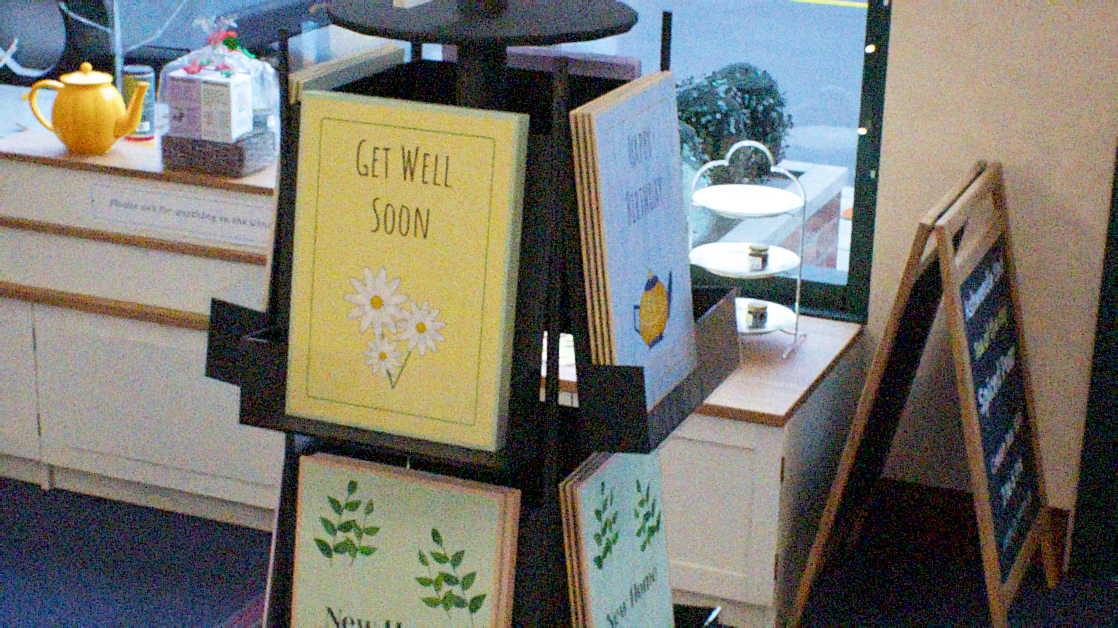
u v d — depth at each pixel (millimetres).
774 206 3792
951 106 3798
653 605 1186
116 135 3987
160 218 3908
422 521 1088
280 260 1083
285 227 1079
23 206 4034
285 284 1084
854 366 3957
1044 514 3847
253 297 3880
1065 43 3684
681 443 3605
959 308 3349
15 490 4219
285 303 1086
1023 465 3738
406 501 1090
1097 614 3792
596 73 1162
